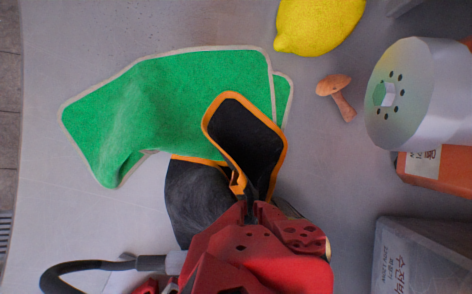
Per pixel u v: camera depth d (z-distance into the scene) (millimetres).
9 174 1115
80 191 324
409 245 287
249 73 330
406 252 290
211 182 275
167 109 308
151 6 323
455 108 159
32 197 320
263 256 124
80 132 319
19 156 319
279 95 338
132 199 330
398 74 181
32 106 316
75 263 126
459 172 259
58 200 322
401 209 363
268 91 331
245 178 208
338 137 351
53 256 325
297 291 125
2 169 1112
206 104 327
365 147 355
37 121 317
